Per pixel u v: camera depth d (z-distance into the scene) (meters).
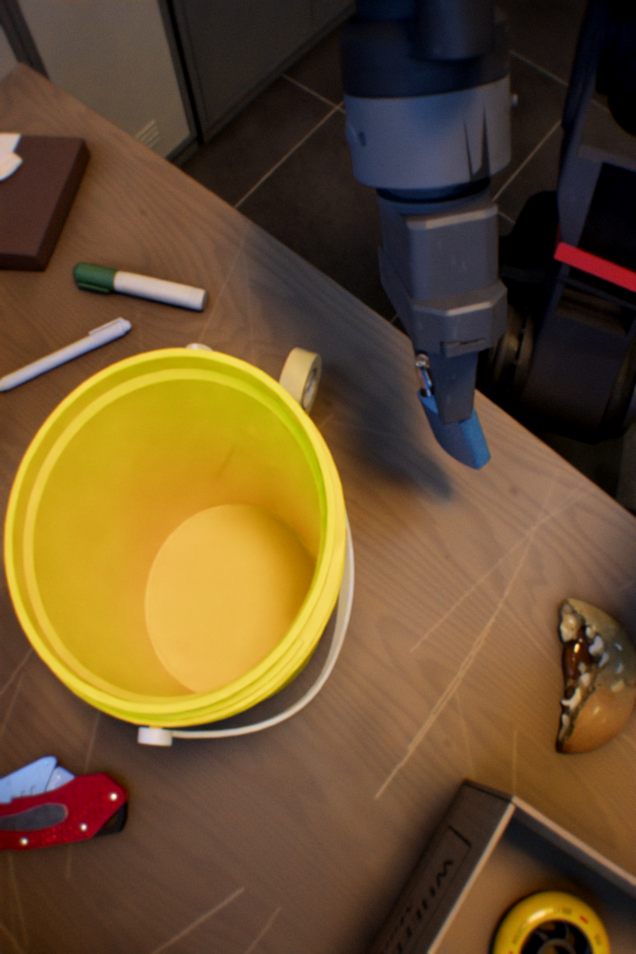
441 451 0.538
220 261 0.600
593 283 0.717
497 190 1.604
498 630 0.494
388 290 0.409
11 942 0.431
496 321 0.348
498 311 0.347
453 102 0.292
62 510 0.364
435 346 0.353
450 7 0.247
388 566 0.511
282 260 0.598
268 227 1.584
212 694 0.292
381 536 0.519
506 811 0.319
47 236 0.593
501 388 0.786
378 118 0.305
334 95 1.716
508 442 0.539
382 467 0.536
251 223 0.612
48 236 0.595
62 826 0.447
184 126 1.557
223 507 0.524
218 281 0.593
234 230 0.610
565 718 0.465
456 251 0.336
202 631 0.496
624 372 0.729
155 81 1.390
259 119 1.696
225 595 0.504
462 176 0.313
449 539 0.517
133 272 0.599
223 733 0.336
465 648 0.491
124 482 0.420
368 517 0.523
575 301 0.718
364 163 0.327
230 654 0.490
